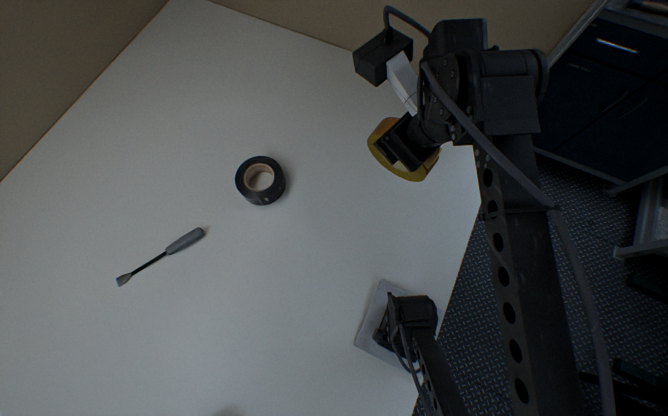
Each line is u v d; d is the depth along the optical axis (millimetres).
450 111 232
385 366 690
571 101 1308
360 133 906
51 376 690
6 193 849
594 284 1506
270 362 695
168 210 827
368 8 852
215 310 736
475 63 233
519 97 229
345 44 1004
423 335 503
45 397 675
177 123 925
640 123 1252
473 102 234
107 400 672
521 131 226
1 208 834
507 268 223
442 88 242
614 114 1270
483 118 228
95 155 889
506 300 227
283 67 997
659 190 1501
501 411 1324
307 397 670
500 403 1334
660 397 1021
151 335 718
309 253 782
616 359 1376
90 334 720
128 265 776
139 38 1048
